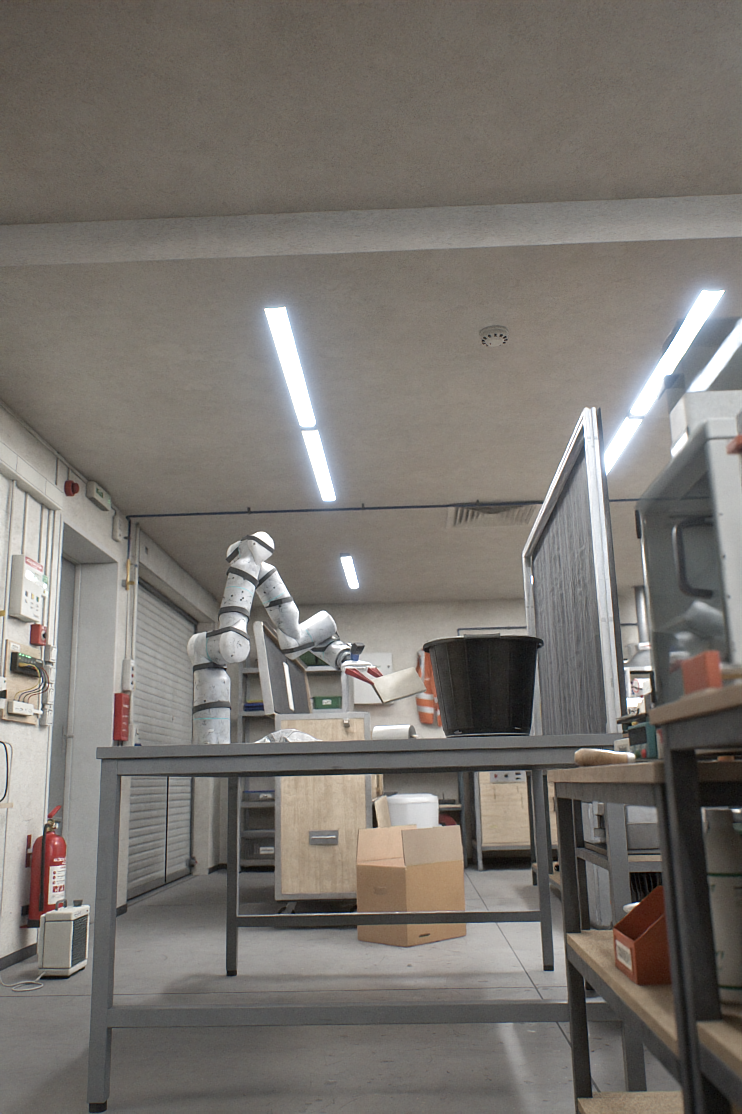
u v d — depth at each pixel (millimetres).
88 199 2768
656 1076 2371
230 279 2952
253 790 8723
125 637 5915
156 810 7068
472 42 2213
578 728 3077
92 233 2861
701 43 2233
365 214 2843
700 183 2763
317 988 3485
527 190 2776
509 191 2778
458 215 2832
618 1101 1772
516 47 2232
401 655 8963
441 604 9063
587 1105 1754
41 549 4546
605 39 2214
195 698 3266
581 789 1646
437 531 6552
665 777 1103
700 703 930
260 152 2580
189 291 3017
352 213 2846
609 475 5423
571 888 1886
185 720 8067
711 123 2509
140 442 4726
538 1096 2244
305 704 7085
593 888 4465
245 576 3375
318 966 3903
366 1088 2333
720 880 1291
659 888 1554
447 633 8996
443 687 2582
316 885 4872
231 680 8965
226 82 2321
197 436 4664
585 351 3835
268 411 4373
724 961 1270
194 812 8210
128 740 5747
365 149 2579
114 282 2953
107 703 5596
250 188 2735
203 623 8593
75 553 5552
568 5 2114
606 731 2388
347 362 3883
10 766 3803
